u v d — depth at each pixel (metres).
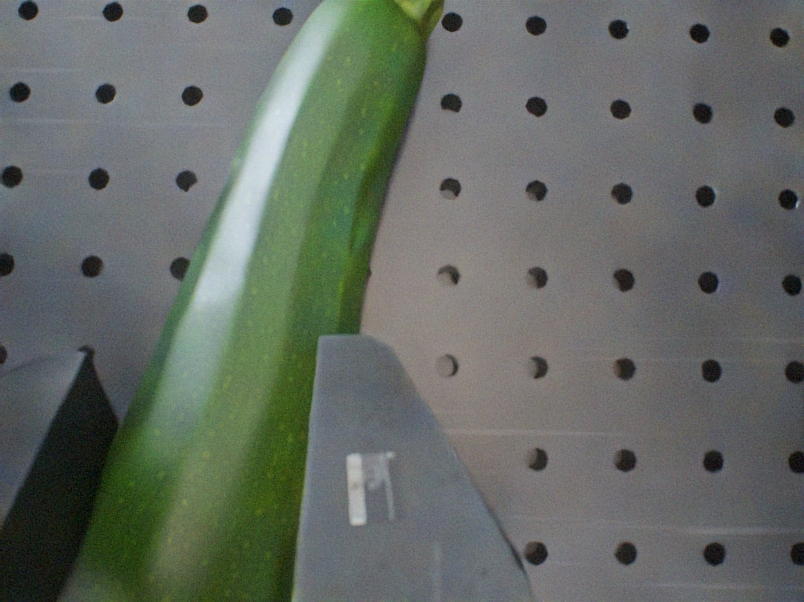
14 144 0.195
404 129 0.199
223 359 0.145
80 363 0.143
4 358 0.198
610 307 0.196
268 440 0.144
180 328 0.152
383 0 0.169
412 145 0.199
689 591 0.188
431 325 0.193
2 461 0.122
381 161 0.170
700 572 0.188
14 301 0.190
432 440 0.122
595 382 0.193
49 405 0.133
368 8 0.166
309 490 0.114
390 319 0.193
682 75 0.204
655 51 0.205
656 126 0.202
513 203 0.198
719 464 0.194
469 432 0.190
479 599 0.097
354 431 0.124
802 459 0.196
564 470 0.190
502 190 0.198
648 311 0.196
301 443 0.149
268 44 0.201
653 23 0.206
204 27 0.201
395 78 0.168
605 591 0.187
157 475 0.139
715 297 0.197
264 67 0.200
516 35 0.204
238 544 0.138
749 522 0.190
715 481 0.191
